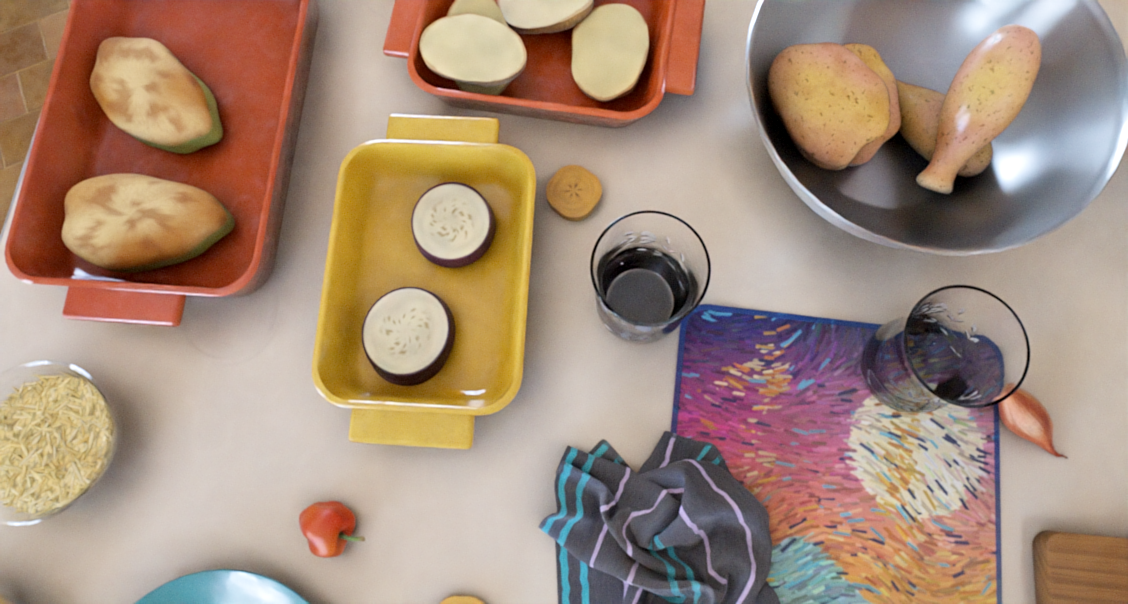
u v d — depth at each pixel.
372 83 0.621
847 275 0.570
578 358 0.558
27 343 0.571
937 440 0.535
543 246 0.581
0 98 1.511
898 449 0.534
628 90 0.581
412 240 0.578
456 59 0.570
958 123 0.513
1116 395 0.542
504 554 0.524
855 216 0.559
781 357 0.553
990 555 0.514
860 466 0.532
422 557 0.525
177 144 0.575
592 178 0.585
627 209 0.587
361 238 0.573
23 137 1.488
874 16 0.591
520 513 0.531
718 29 0.626
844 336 0.556
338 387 0.526
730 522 0.505
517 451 0.542
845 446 0.536
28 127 1.493
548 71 0.612
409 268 0.572
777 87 0.535
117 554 0.530
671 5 0.582
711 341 0.557
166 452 0.547
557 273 0.575
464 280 0.568
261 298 0.576
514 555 0.524
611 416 0.547
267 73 0.618
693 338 0.558
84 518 0.537
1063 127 0.533
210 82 0.617
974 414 0.539
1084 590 0.492
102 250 0.542
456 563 0.523
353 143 0.607
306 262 0.582
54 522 0.536
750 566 0.485
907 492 0.526
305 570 0.524
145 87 0.572
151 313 0.520
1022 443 0.535
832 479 0.530
